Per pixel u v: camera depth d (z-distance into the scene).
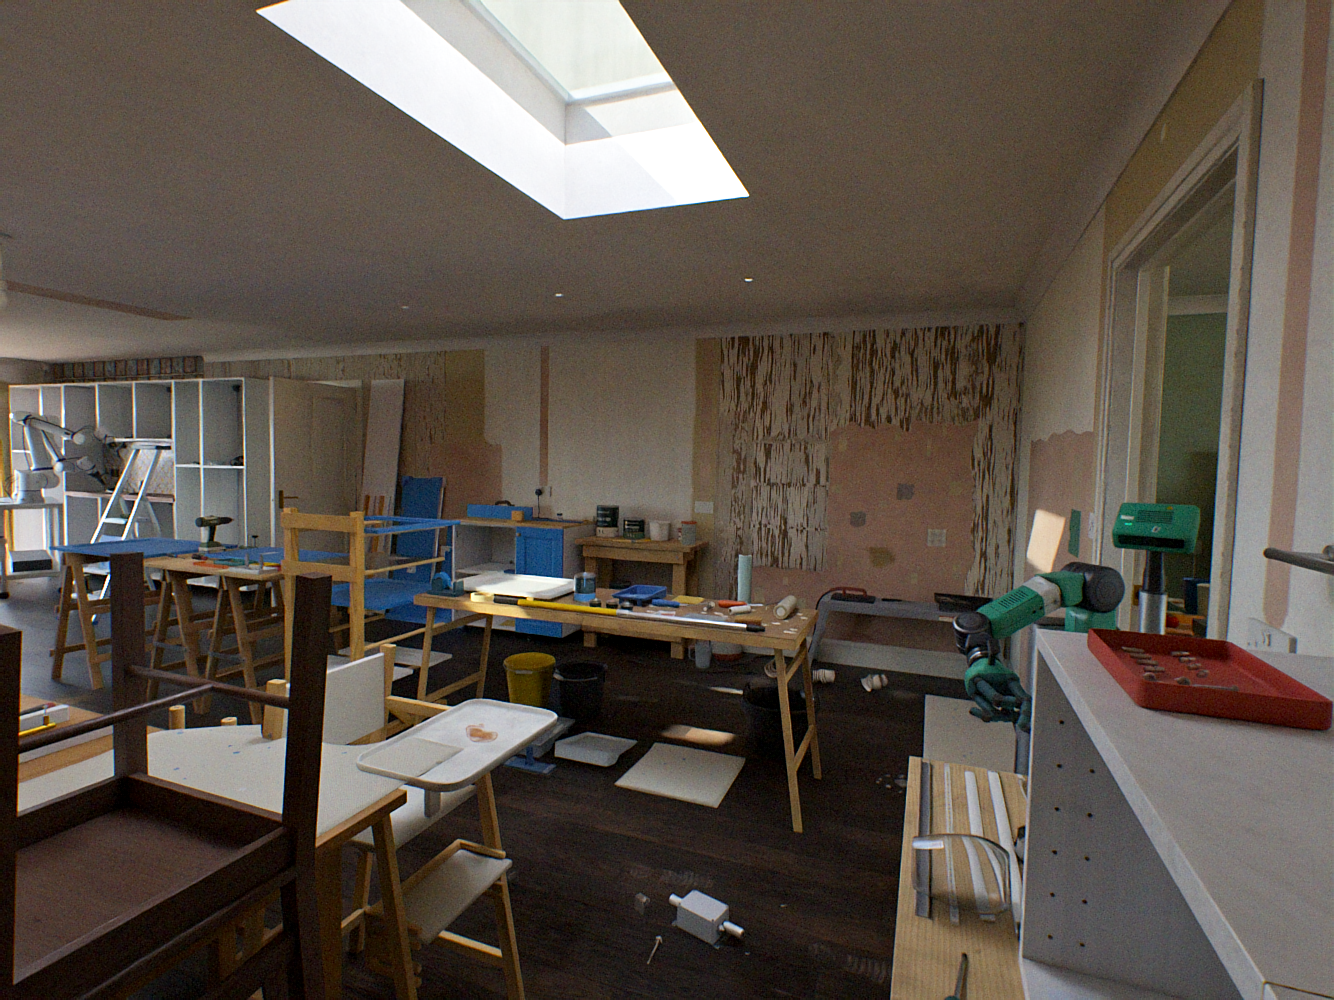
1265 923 0.277
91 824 1.108
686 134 2.645
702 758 3.153
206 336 5.970
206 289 4.241
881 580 4.651
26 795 1.240
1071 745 0.762
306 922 1.027
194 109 2.012
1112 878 0.752
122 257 3.577
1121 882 0.749
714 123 2.026
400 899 1.405
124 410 7.356
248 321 5.245
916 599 4.573
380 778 1.334
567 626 5.060
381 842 1.399
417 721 3.224
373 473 6.121
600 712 3.678
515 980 1.694
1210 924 0.292
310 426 5.865
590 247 3.233
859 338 4.639
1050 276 3.331
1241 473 1.213
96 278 4.029
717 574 5.085
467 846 1.717
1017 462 4.315
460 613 5.430
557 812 2.672
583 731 3.475
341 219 2.925
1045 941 0.779
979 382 4.377
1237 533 1.218
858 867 2.349
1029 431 3.924
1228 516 1.232
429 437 6.020
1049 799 0.772
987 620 1.400
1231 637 1.225
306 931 1.025
